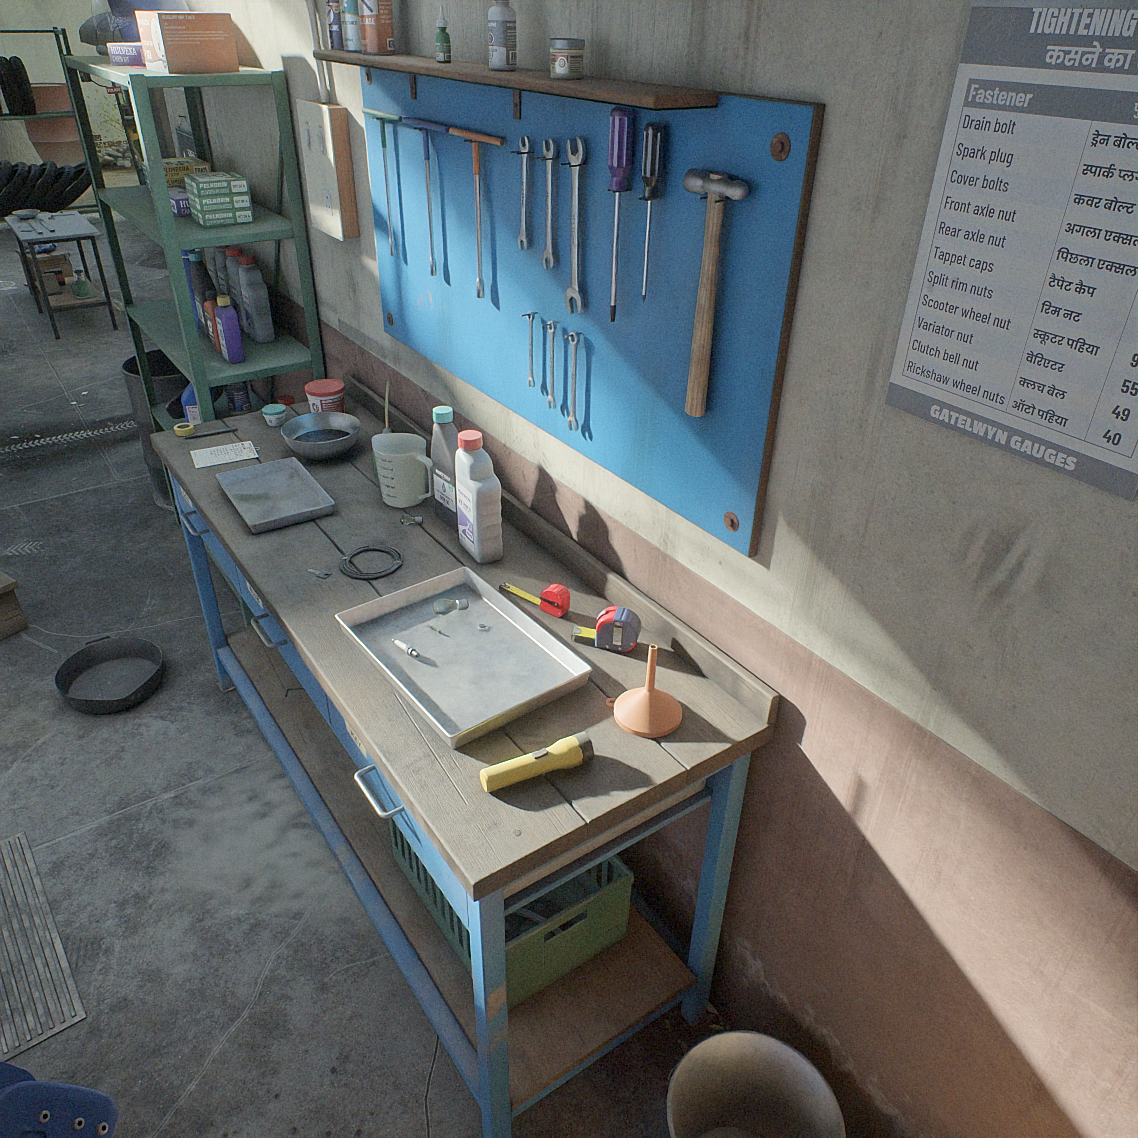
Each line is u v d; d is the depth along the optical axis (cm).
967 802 117.9
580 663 151.6
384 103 190.5
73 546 346.4
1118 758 98.5
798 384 120.7
